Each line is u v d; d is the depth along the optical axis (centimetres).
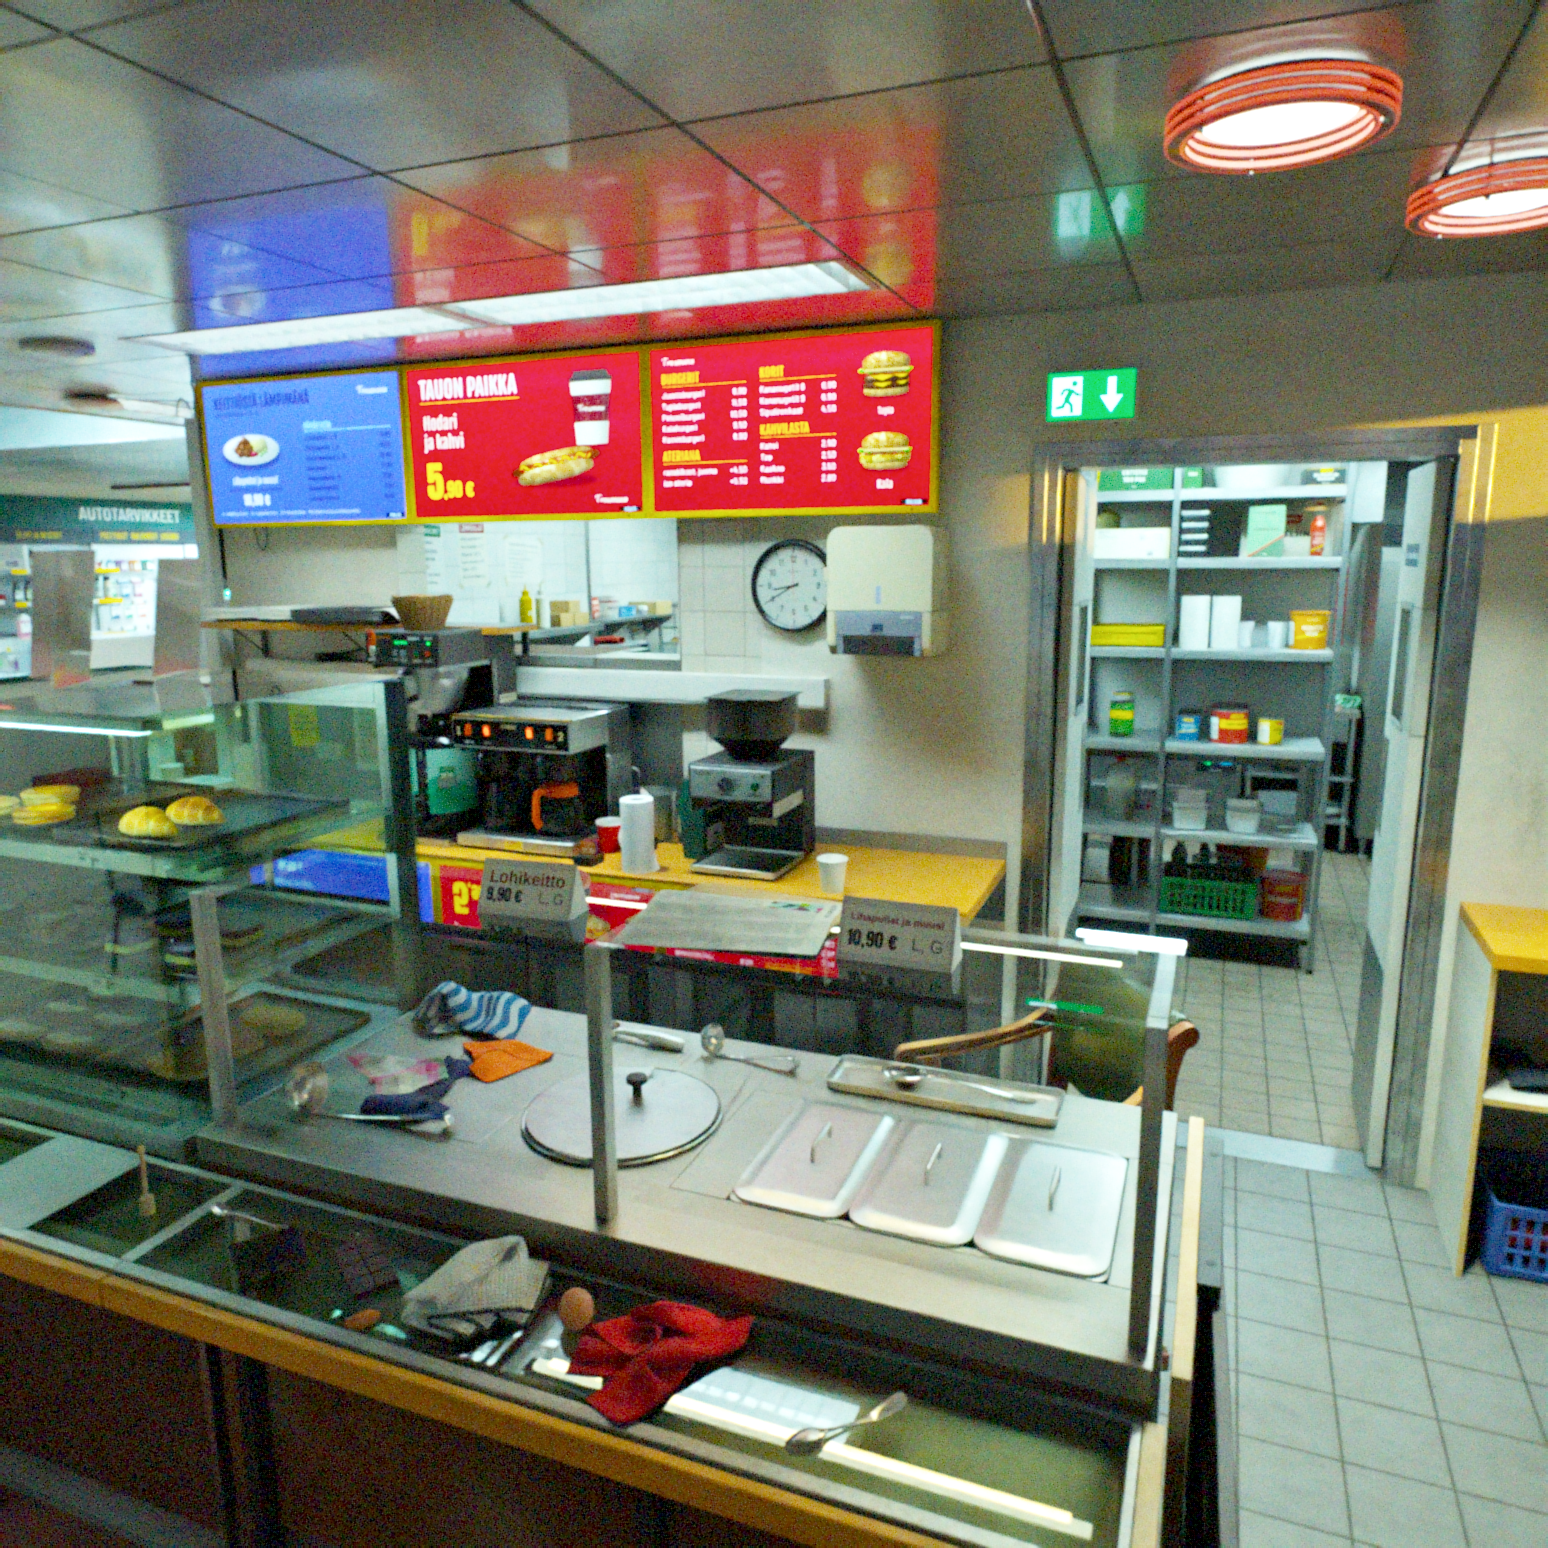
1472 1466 228.5
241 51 154.2
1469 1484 224.1
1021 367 329.5
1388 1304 277.8
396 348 372.4
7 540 949.6
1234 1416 242.2
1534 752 298.4
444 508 403.6
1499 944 276.2
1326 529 482.9
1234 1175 335.9
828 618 341.7
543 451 384.5
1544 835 300.9
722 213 228.6
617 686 392.3
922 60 158.6
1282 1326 270.2
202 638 477.9
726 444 359.3
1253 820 499.2
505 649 398.4
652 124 181.3
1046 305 315.4
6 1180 179.4
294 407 420.6
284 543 444.1
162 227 235.3
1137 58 158.5
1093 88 168.6
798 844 355.6
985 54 156.8
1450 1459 230.3
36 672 225.2
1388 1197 323.9
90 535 1018.3
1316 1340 265.3
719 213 228.6
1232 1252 298.9
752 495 359.1
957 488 342.6
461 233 241.3
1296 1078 397.5
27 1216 169.5
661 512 371.5
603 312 322.0
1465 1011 295.7
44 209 222.7
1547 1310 275.2
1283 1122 366.9
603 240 247.4
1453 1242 291.7
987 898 329.8
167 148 190.2
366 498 415.6
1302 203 224.9
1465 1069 291.3
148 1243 162.6
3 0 139.7
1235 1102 380.5
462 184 209.7
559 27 147.9
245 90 167.0
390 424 405.9
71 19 144.7
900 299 306.7
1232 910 514.3
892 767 366.1
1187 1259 147.5
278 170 201.4
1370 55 158.1
